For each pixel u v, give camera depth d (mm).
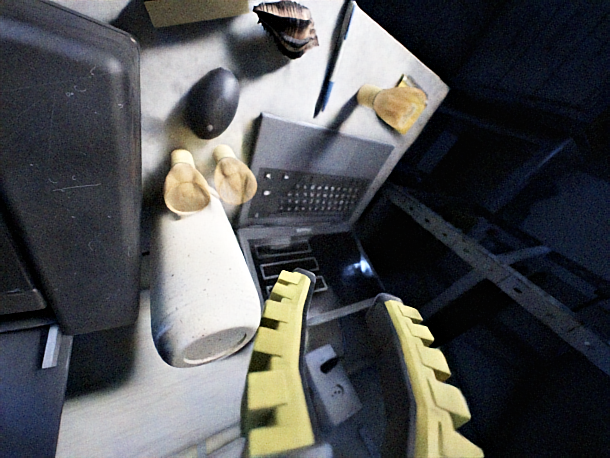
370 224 665
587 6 919
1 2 110
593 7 906
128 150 147
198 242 260
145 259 426
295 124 344
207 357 249
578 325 332
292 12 239
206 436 346
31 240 157
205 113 269
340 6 278
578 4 939
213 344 231
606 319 1181
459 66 1342
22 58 101
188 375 399
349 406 422
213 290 217
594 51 903
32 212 145
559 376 672
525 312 1113
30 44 100
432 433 64
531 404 612
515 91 1098
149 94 260
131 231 188
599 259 1190
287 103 334
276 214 465
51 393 217
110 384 352
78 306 216
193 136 311
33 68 104
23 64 102
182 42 241
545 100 1029
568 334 340
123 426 323
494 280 414
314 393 433
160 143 300
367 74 355
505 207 1178
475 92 1207
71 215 156
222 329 208
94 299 219
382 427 451
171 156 305
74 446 293
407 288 885
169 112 280
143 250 410
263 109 325
